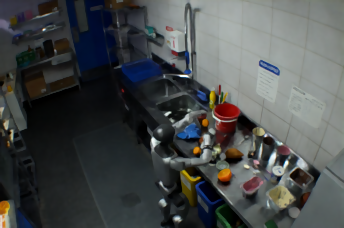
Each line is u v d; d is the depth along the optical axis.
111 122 3.938
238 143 1.987
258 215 1.409
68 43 4.490
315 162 1.512
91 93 4.803
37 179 2.963
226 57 2.117
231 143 2.007
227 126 2.064
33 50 4.289
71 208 2.579
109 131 3.745
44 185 2.875
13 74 4.236
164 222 2.338
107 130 3.769
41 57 4.288
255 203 1.491
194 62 2.635
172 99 2.670
